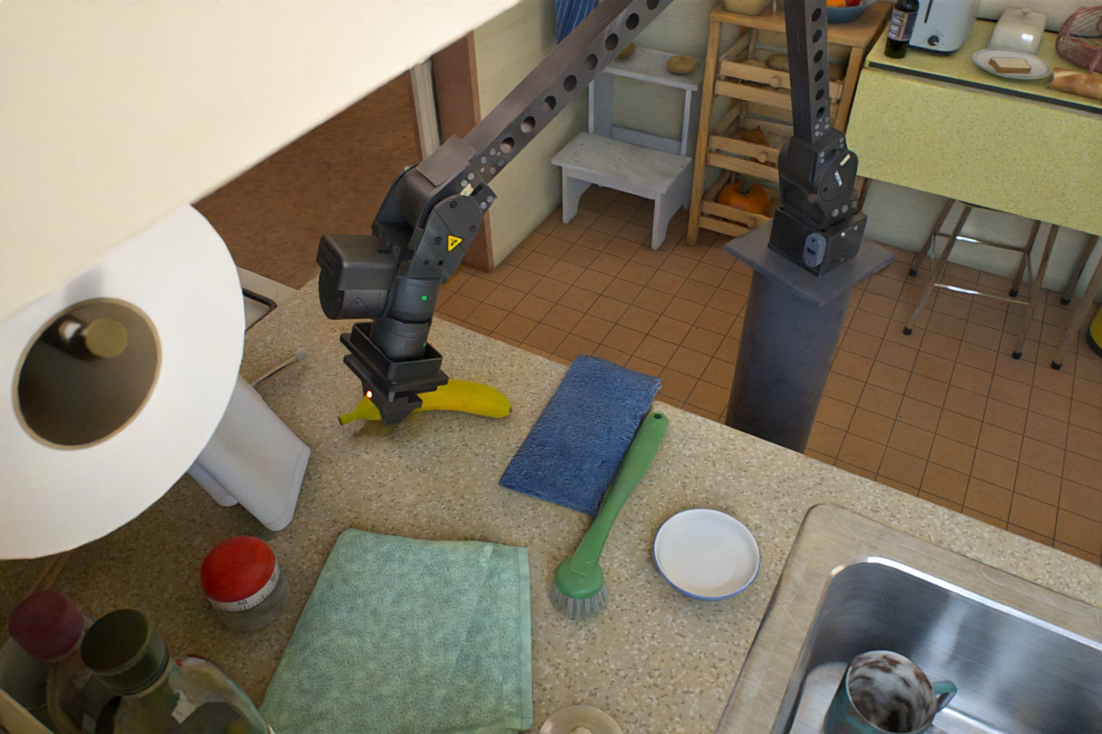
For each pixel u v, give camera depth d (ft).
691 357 7.251
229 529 2.436
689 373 7.100
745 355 4.182
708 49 7.075
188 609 2.236
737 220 8.066
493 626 2.080
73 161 0.246
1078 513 5.886
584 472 2.522
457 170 2.285
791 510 2.438
